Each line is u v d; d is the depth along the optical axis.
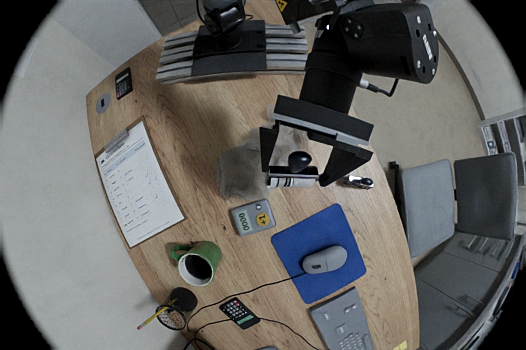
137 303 0.361
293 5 0.117
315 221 0.430
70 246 0.254
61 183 0.288
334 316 0.408
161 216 0.431
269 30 0.407
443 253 0.975
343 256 0.397
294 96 0.442
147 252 0.432
